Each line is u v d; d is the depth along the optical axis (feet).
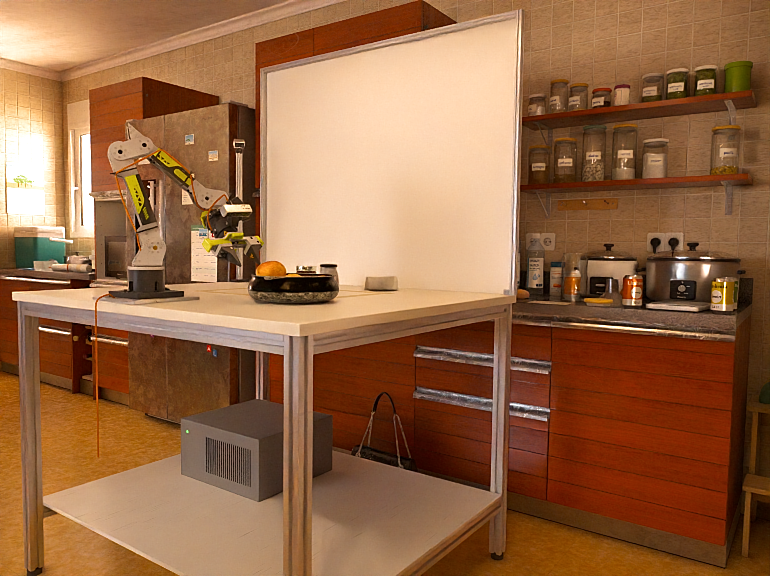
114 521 5.962
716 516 6.550
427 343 8.551
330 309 4.853
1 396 13.857
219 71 13.691
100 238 13.536
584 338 7.281
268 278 5.051
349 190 8.017
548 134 9.410
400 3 10.863
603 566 6.722
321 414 7.410
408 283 7.546
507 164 6.720
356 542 5.604
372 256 7.848
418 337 8.632
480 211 6.935
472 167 6.969
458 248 7.120
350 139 7.969
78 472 9.291
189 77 14.301
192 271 10.715
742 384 7.343
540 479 7.679
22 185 16.809
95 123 13.134
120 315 5.146
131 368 11.940
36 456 6.322
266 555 5.344
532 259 8.899
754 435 7.323
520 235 9.761
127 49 15.267
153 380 11.538
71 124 17.369
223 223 5.599
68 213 17.704
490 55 6.779
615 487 7.150
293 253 8.652
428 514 6.217
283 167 8.690
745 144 7.926
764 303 7.890
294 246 8.634
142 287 5.324
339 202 8.124
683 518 6.740
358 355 9.269
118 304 5.097
